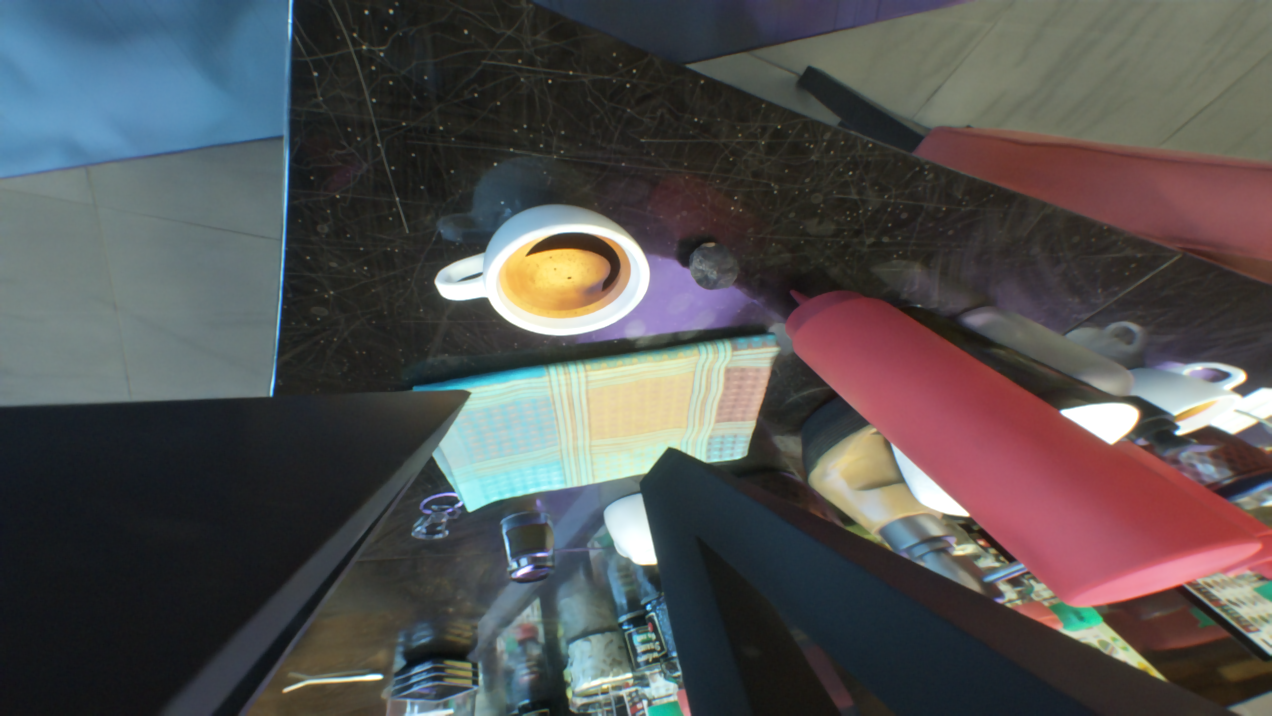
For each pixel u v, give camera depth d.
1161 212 0.438
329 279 0.244
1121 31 0.960
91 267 0.900
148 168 0.805
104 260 0.896
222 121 0.248
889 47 0.892
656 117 0.218
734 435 0.404
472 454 0.348
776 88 0.899
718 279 0.263
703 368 0.333
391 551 0.455
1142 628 0.754
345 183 0.213
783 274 0.300
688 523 0.069
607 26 0.249
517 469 0.378
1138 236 0.339
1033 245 0.325
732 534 0.061
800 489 0.451
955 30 0.896
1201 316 0.427
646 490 0.081
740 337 0.325
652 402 0.352
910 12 0.274
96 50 0.222
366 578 0.483
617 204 0.244
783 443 0.456
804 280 0.307
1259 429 0.649
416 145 0.207
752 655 0.055
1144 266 0.363
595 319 0.230
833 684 0.528
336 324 0.263
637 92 0.209
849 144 0.246
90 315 0.964
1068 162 0.504
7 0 0.207
